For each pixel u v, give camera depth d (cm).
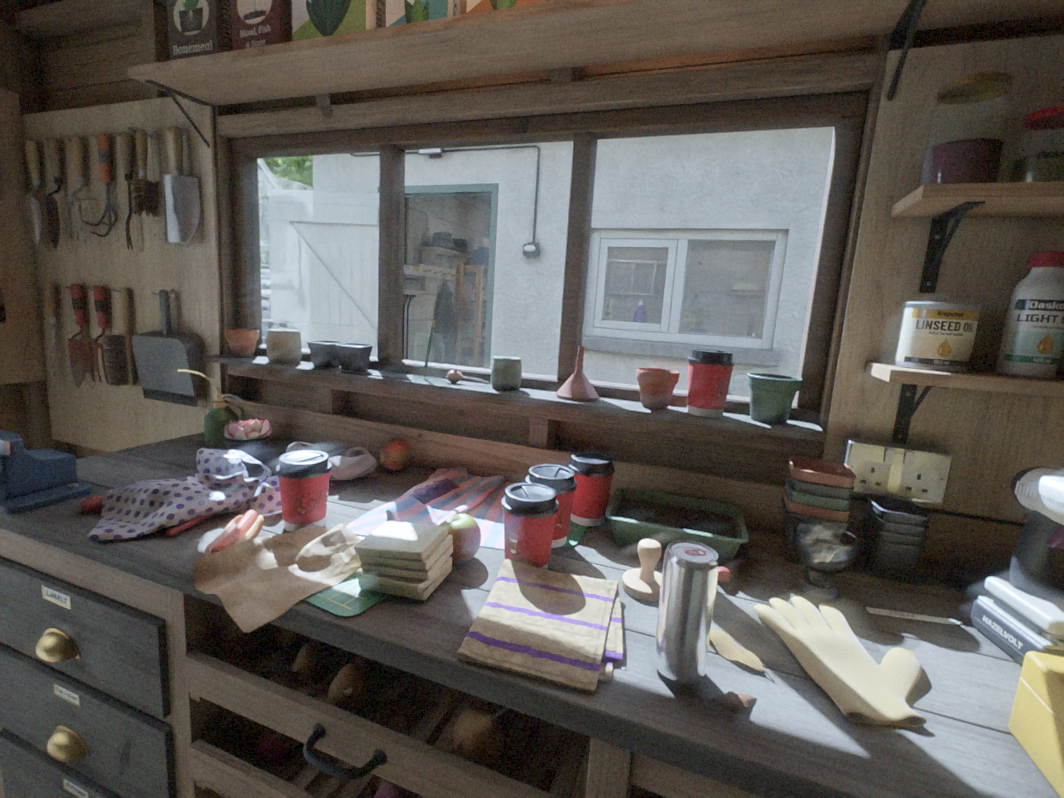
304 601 67.4
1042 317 72.9
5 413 174.2
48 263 168.4
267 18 112.3
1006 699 57.3
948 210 77.8
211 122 136.3
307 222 336.2
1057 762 45.9
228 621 90.7
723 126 98.6
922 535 80.4
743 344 269.9
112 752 89.4
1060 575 83.8
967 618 73.1
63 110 155.8
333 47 99.8
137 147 139.8
